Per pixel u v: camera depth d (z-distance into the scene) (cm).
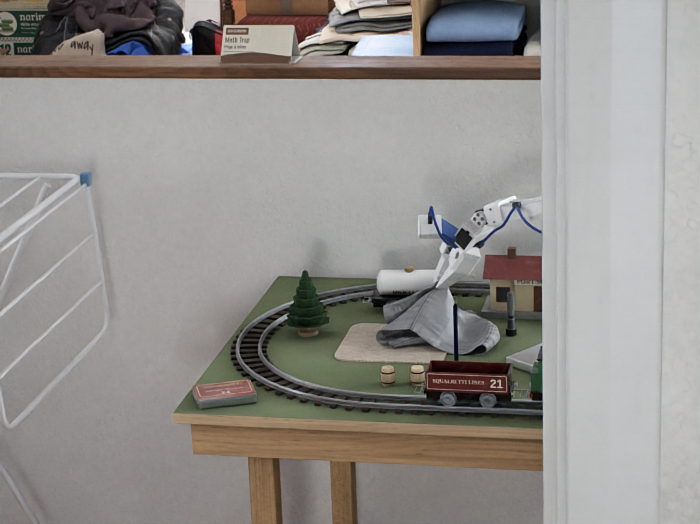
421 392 263.8
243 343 296.1
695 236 94.9
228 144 326.7
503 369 264.9
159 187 332.0
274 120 323.5
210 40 724.8
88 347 319.3
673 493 99.5
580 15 91.5
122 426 348.6
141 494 352.3
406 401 269.0
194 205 331.7
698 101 92.7
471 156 318.0
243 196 329.1
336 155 323.1
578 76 92.5
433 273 305.3
